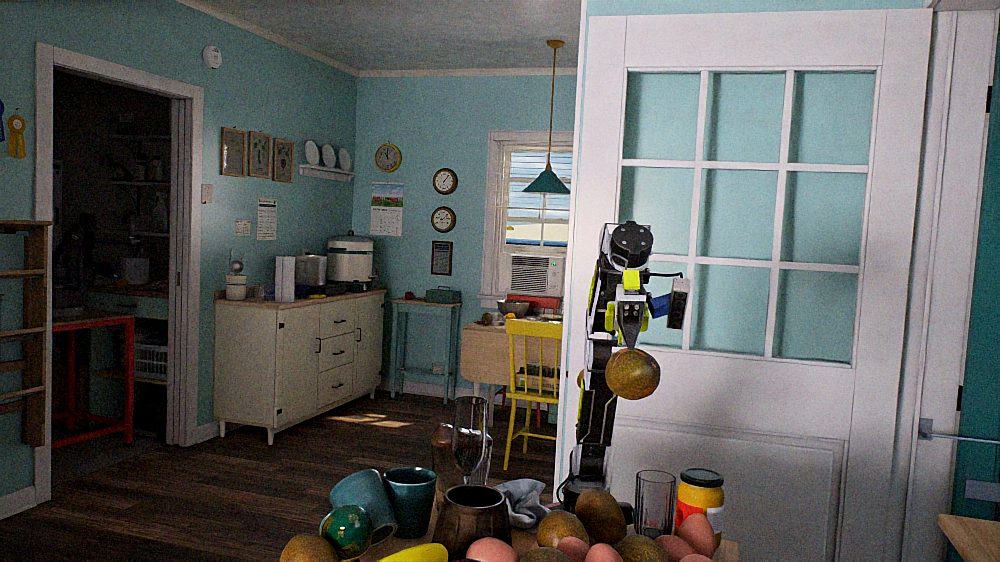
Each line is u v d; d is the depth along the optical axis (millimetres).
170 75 4105
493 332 4707
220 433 4646
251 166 4829
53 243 5201
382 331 5797
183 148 4302
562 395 2408
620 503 1256
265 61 4904
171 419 4436
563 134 5581
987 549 1018
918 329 2049
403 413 5436
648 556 1030
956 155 1998
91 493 3641
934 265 2028
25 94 3286
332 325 5059
